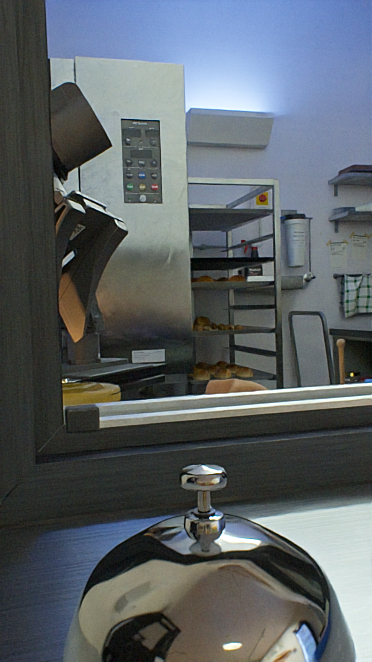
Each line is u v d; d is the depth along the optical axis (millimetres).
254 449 345
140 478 328
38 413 331
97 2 2956
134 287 1978
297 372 3258
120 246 1961
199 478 160
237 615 138
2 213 303
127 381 1131
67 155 562
